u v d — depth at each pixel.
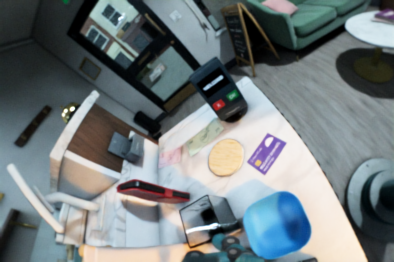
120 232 0.230
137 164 0.401
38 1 0.493
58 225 0.145
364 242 0.278
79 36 1.032
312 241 0.127
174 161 0.428
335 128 0.688
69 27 0.890
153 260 0.151
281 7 0.884
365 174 0.415
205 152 0.368
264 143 0.274
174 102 2.194
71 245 0.374
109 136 0.356
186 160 0.398
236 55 1.629
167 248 0.187
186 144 0.424
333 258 0.092
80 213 0.377
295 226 0.154
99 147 0.308
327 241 0.112
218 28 1.527
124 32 1.231
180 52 1.601
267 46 1.303
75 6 0.753
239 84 0.421
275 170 0.232
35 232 0.377
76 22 0.894
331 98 0.783
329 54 0.918
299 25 0.829
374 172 0.378
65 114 0.269
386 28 0.280
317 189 0.165
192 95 2.154
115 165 0.328
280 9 0.897
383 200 0.252
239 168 0.283
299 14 0.878
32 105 0.692
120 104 1.963
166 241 0.286
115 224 0.234
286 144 0.241
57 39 0.912
